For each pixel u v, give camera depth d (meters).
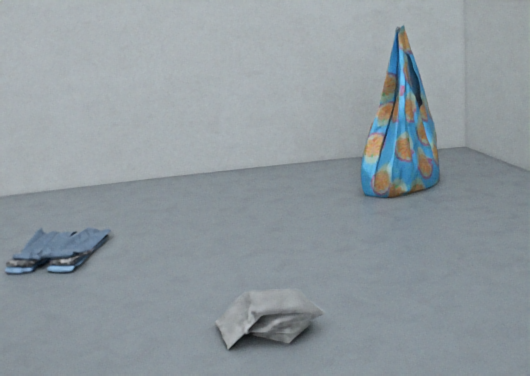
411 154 2.192
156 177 2.576
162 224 1.938
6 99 2.287
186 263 1.601
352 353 1.131
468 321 1.235
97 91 2.410
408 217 1.931
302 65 2.659
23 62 2.276
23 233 1.871
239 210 2.067
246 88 2.608
